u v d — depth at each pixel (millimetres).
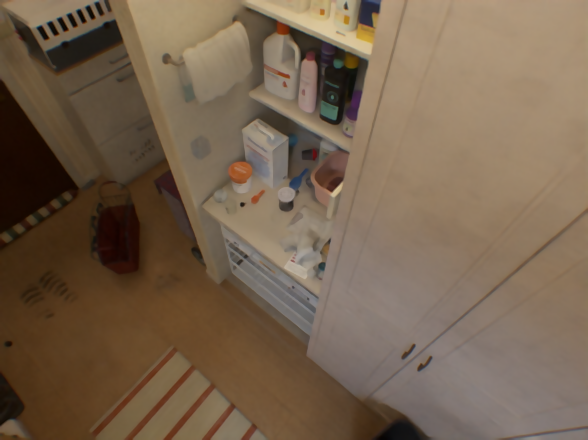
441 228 761
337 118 1422
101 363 2163
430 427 1583
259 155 1689
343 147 1399
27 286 2435
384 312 1172
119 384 2099
